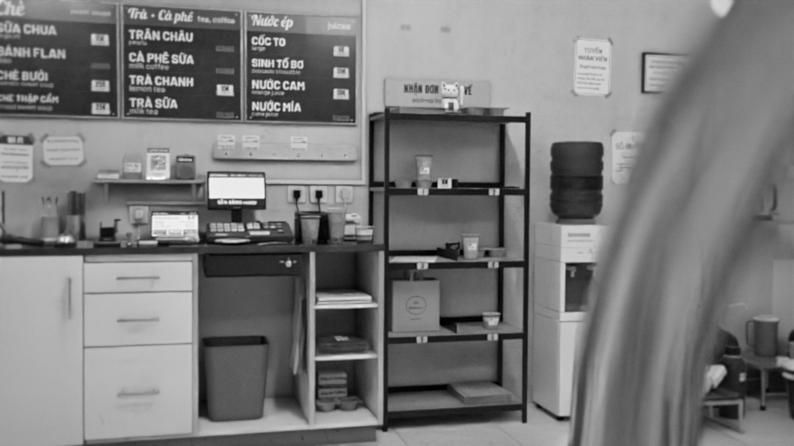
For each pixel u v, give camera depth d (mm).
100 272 3563
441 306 4514
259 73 4219
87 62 4026
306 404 3918
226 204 4035
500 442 3949
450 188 4119
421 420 4304
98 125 4067
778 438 4066
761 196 127
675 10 4771
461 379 4558
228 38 4176
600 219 4714
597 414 150
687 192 128
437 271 4501
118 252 3579
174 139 4152
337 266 4357
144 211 4121
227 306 4232
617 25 4690
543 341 4453
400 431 4110
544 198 4630
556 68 4615
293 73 4259
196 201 4176
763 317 4847
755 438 4060
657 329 140
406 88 4405
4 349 3487
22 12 3951
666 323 139
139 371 3617
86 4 4015
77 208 3980
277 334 4297
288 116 4261
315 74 4285
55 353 3534
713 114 119
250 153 4210
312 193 4313
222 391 3850
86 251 3548
